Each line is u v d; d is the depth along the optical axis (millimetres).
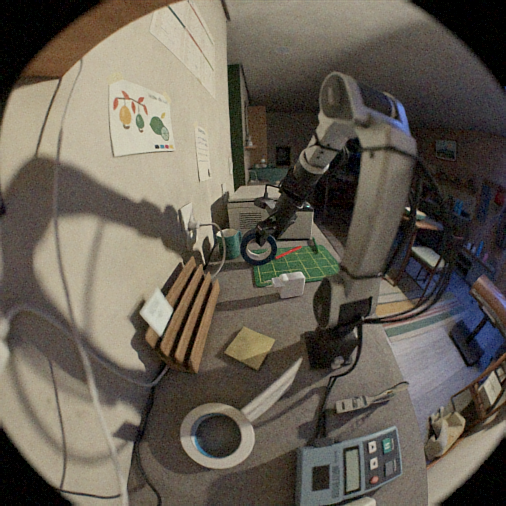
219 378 268
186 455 137
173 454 134
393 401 178
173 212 377
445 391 466
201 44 273
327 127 172
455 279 1413
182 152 384
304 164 276
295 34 542
